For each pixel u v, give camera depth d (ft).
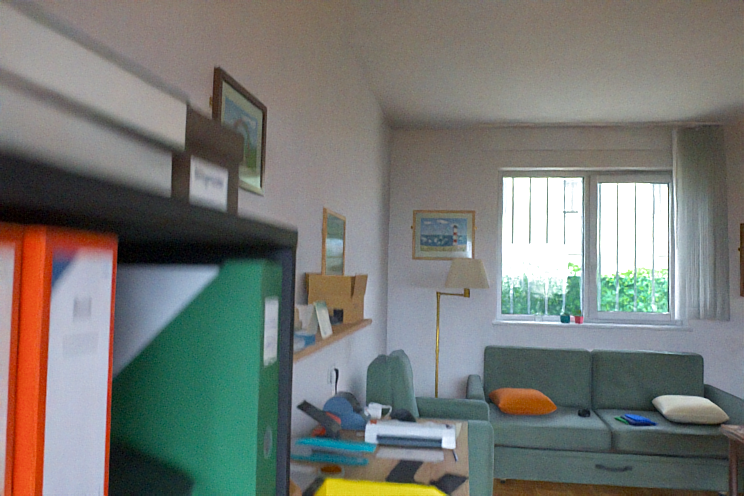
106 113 1.406
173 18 4.097
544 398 13.173
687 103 13.134
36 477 1.100
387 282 16.002
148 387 2.332
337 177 9.511
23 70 1.152
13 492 1.099
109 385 1.333
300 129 7.333
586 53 10.405
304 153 7.535
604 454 12.268
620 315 15.474
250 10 5.559
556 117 14.616
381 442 7.237
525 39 9.873
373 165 13.220
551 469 12.405
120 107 1.459
